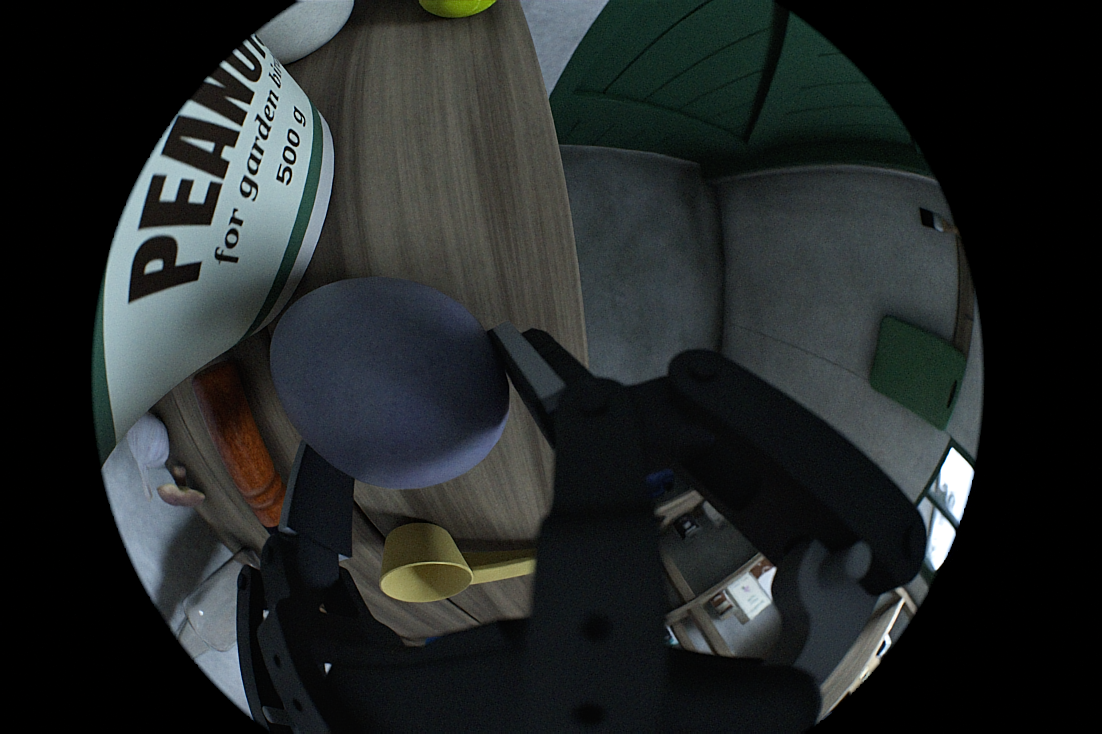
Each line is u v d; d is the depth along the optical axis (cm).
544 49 17.5
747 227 80.4
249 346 7.4
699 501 98.9
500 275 9.4
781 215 60.8
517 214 8.6
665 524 98.4
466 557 13.2
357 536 12.8
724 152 60.0
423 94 5.6
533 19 10.7
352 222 7.2
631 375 113.1
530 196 8.4
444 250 8.5
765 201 65.0
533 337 6.9
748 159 55.8
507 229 8.7
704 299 107.3
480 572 12.0
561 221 9.0
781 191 55.1
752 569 63.0
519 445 12.4
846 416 51.5
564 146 71.1
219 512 9.3
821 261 51.2
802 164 36.3
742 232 84.2
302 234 5.6
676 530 94.9
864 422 42.6
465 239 8.6
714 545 90.8
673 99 34.9
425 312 5.2
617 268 93.4
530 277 9.6
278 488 8.7
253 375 7.9
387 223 7.6
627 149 72.4
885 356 29.6
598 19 10.3
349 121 5.2
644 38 15.4
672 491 129.0
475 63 5.3
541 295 10.0
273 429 9.1
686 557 90.7
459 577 12.5
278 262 5.0
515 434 12.1
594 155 74.1
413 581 11.9
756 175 60.7
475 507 13.4
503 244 8.9
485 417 5.9
